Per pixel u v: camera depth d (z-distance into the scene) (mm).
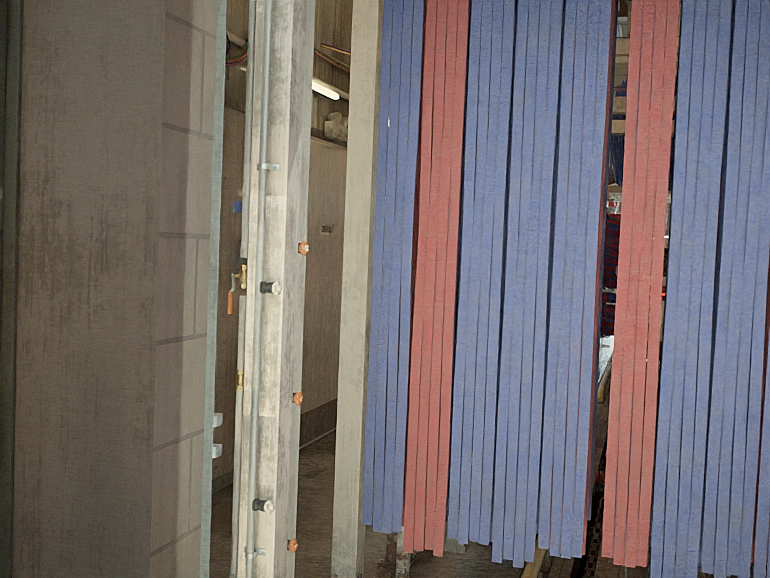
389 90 2687
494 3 2583
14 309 1754
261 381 2274
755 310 2420
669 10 2448
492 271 2622
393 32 2674
